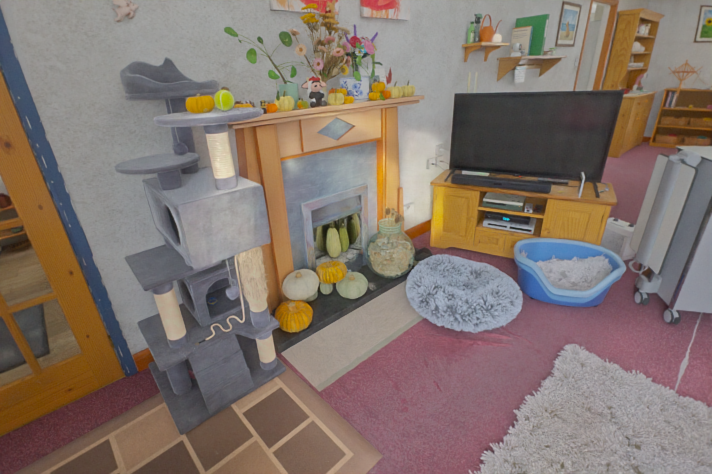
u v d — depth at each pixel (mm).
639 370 1597
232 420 1468
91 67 1312
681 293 1792
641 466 1193
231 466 1292
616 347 1734
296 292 1900
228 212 1272
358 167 2255
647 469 1190
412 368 1684
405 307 2127
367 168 2310
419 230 3017
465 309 1849
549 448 1280
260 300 1509
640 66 5405
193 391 1582
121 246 1555
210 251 1262
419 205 2939
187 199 1200
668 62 5481
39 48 1206
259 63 1721
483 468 1222
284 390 1597
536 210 2374
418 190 2870
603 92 2023
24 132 1245
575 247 2243
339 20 1941
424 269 2151
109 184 1458
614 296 2111
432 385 1583
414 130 2623
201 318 1575
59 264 1425
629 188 3879
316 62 1740
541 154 2309
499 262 2552
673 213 1722
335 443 1351
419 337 1878
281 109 1657
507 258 2599
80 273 1483
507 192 2345
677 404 1410
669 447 1243
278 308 1925
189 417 1459
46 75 1238
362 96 1948
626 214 3227
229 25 1582
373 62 1959
